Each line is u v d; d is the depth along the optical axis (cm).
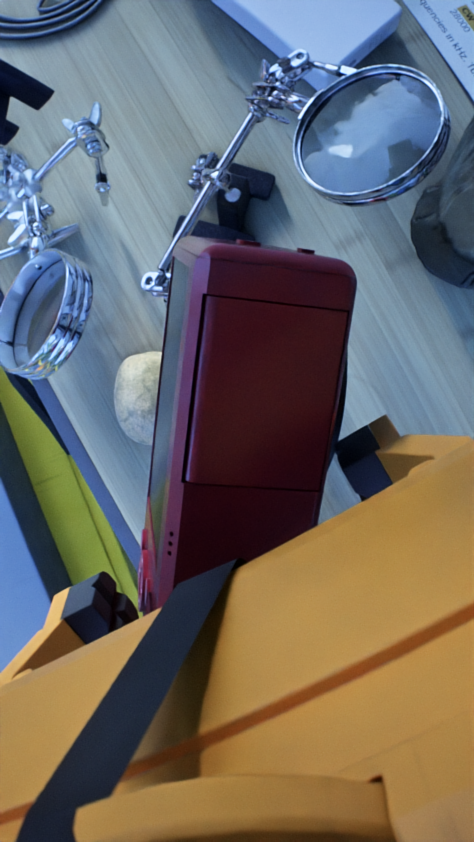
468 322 40.3
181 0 39.7
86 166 40.3
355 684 8.7
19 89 36.2
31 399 41.7
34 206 33.3
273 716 9.0
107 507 41.0
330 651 9.1
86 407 40.8
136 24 39.8
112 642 12.2
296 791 6.5
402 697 8.1
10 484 87.7
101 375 40.7
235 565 12.9
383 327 40.4
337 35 37.1
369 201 27.1
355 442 16.0
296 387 14.1
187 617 10.9
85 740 8.4
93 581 17.2
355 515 11.6
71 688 11.6
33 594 85.8
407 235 40.1
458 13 39.4
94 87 40.1
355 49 37.2
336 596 10.1
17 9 39.9
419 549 9.9
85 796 7.0
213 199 40.2
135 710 8.6
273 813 6.2
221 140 40.1
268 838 6.2
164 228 40.3
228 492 14.5
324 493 40.8
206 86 39.9
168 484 14.7
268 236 40.3
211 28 39.8
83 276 30.0
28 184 34.0
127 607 17.8
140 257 40.4
